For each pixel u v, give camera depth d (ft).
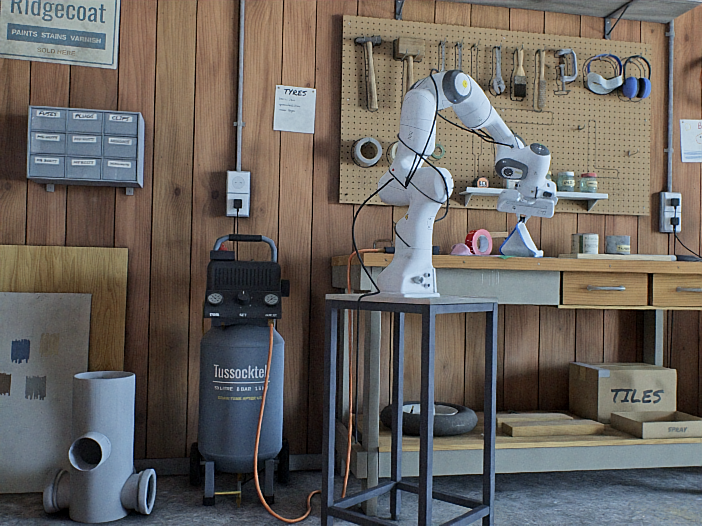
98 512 7.340
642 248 10.500
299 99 9.514
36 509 7.711
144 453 9.065
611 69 10.340
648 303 8.530
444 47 9.839
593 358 10.318
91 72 9.000
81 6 8.977
